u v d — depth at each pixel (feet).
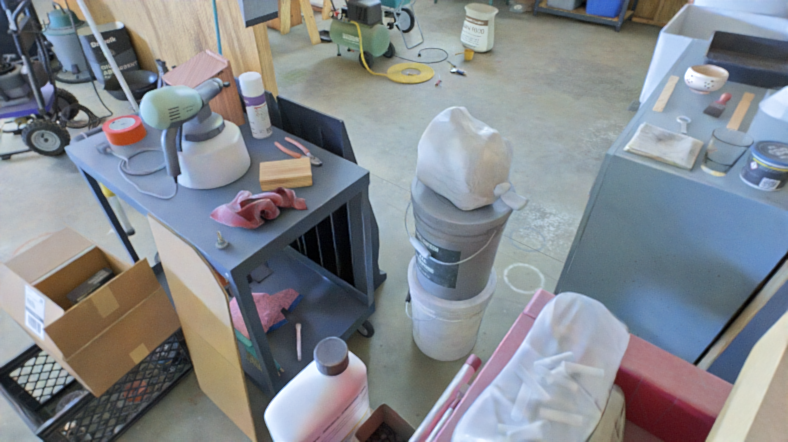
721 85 4.548
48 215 7.864
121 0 11.060
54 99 9.857
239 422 4.917
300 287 6.005
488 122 10.206
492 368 1.054
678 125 4.200
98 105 11.033
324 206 3.916
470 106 10.805
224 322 3.797
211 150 3.884
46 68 9.431
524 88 11.521
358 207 5.204
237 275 3.394
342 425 1.672
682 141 3.899
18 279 4.084
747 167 3.480
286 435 1.489
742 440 0.704
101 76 11.628
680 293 4.143
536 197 8.112
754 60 5.091
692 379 1.028
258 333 3.934
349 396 1.608
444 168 3.865
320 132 4.618
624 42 13.924
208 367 4.734
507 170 3.949
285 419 1.518
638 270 4.293
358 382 1.626
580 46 13.705
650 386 1.034
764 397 0.756
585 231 4.435
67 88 11.795
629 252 4.250
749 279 3.682
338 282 5.955
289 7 14.228
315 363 1.624
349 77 12.147
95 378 4.247
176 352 5.224
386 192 8.268
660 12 14.865
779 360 0.809
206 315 4.019
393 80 11.917
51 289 4.760
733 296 3.842
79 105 10.240
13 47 12.289
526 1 16.497
